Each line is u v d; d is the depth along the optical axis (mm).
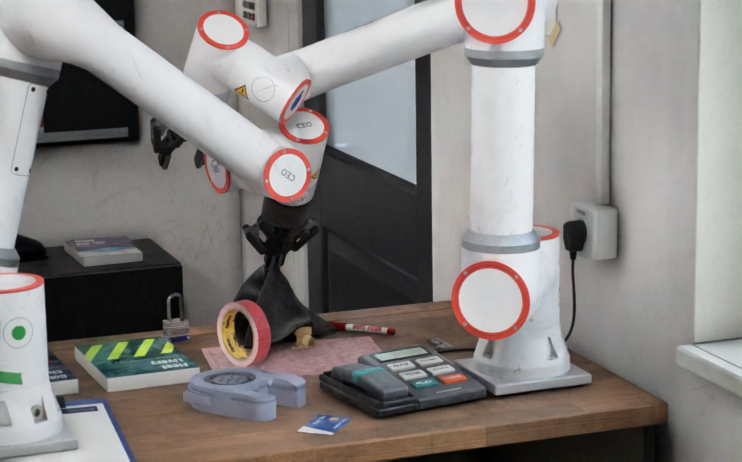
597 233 3092
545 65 3315
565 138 3264
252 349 3076
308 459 2709
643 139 3004
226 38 2920
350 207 4381
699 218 2870
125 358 3100
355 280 4401
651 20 2948
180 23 5022
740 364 2794
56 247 5001
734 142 2866
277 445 2723
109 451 2696
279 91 2906
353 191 4353
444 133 3771
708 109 2842
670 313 2968
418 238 3995
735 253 2902
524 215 2804
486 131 2775
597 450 3090
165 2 4999
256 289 3259
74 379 2988
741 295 2919
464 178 3695
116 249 4850
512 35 2720
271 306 3209
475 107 2786
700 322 2903
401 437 2752
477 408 2879
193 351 3219
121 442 2739
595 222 3087
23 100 2781
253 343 3072
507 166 2778
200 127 2789
